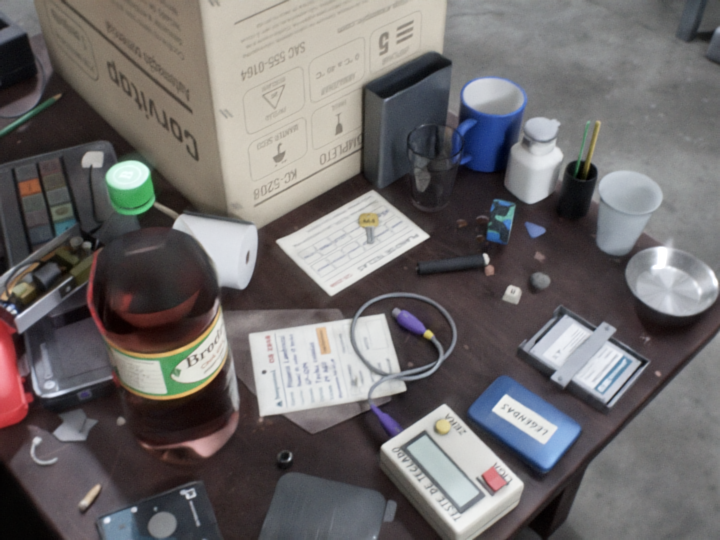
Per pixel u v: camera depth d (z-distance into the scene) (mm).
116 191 612
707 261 1780
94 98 1181
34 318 888
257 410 884
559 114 2102
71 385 869
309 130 1009
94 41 1074
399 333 951
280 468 840
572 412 885
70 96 1232
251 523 801
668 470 1458
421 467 794
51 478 830
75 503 813
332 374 910
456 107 2116
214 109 895
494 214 1010
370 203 1088
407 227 1060
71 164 1093
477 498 774
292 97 959
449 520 762
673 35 2338
